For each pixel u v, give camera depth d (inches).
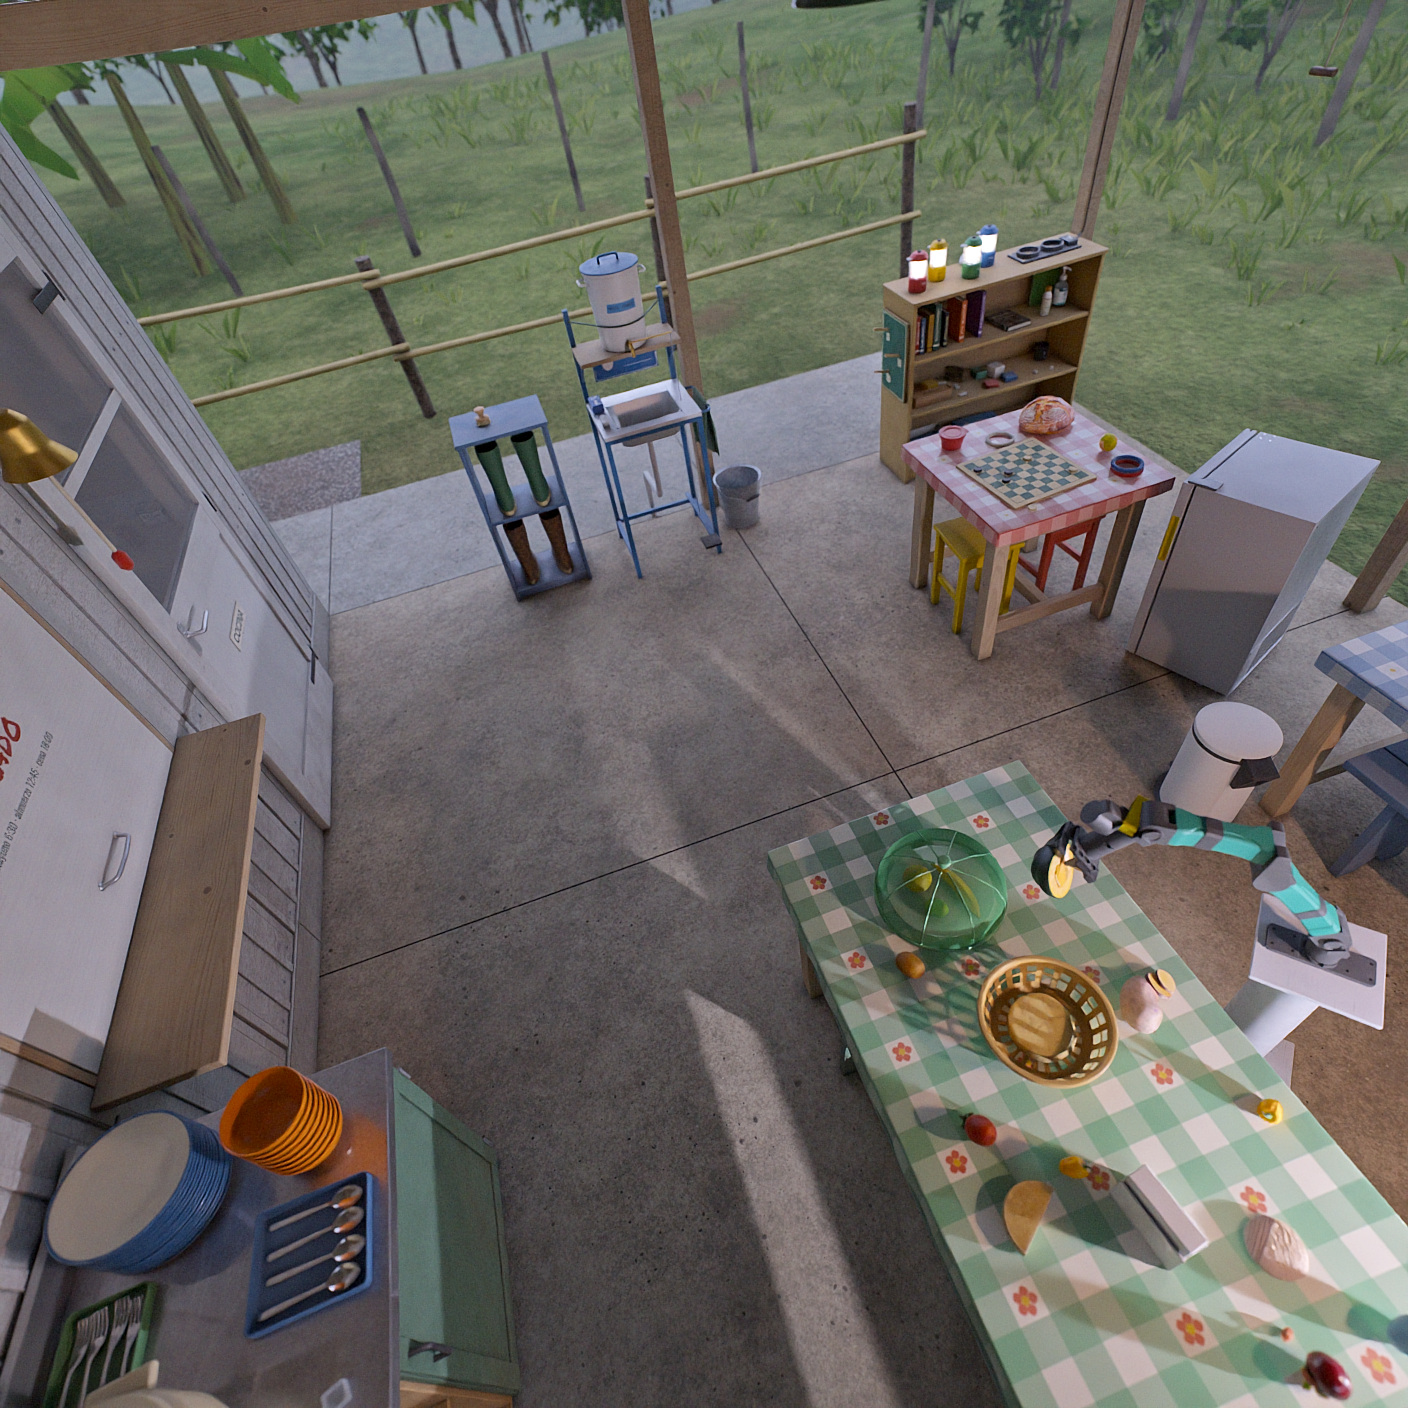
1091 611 147.13
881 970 75.66
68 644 86.17
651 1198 91.30
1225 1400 53.36
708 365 242.86
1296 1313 55.77
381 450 232.14
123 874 82.21
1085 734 128.50
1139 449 181.88
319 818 132.96
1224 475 114.92
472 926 118.93
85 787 81.07
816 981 101.43
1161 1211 56.20
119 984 76.68
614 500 177.02
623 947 113.39
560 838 127.97
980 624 137.57
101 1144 62.53
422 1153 72.96
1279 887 62.83
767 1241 87.02
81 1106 68.31
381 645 168.66
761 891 116.68
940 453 136.65
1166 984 70.38
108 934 77.38
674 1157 93.89
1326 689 128.43
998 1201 61.87
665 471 202.67
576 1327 84.17
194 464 134.27
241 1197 63.83
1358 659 93.94
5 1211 59.64
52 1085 66.24
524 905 120.27
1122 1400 53.80
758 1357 80.57
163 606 106.64
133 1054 71.75
